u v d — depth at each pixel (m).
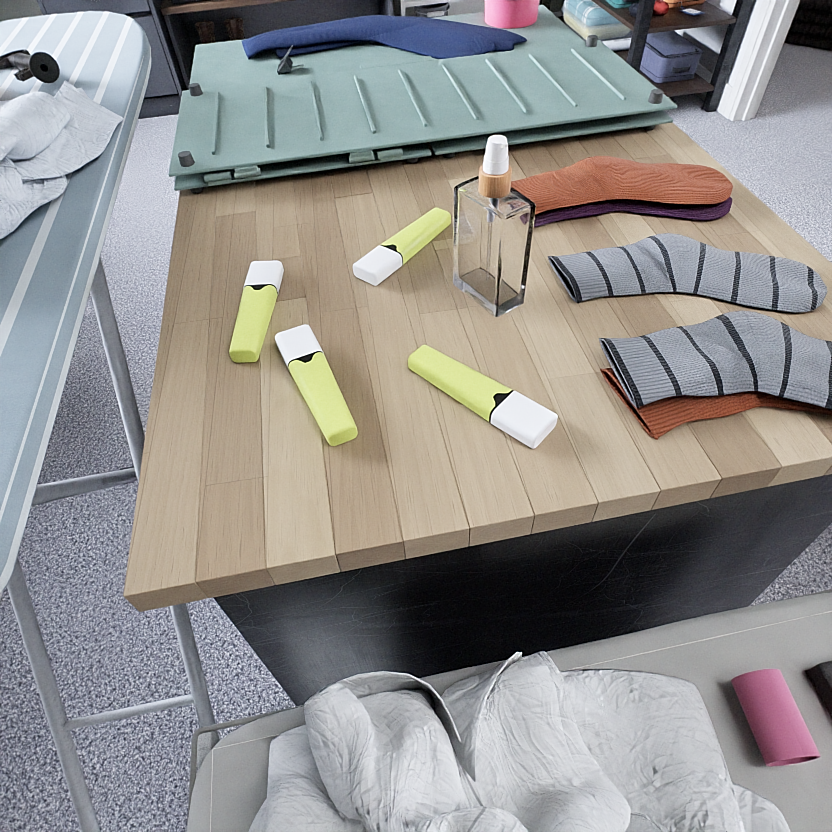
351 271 0.545
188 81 2.823
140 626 1.217
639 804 0.426
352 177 0.660
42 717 1.111
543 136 0.672
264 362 0.471
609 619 0.644
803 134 2.469
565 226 0.577
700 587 0.622
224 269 0.556
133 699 1.124
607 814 0.371
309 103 0.723
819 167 2.288
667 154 0.663
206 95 0.754
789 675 0.489
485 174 0.424
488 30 0.885
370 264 0.525
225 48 0.913
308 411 0.435
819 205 2.116
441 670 0.666
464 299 0.511
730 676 0.491
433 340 0.479
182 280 0.548
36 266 0.516
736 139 2.467
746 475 0.384
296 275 0.545
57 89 0.785
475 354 0.466
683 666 0.498
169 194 2.382
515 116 0.673
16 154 0.570
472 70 0.768
